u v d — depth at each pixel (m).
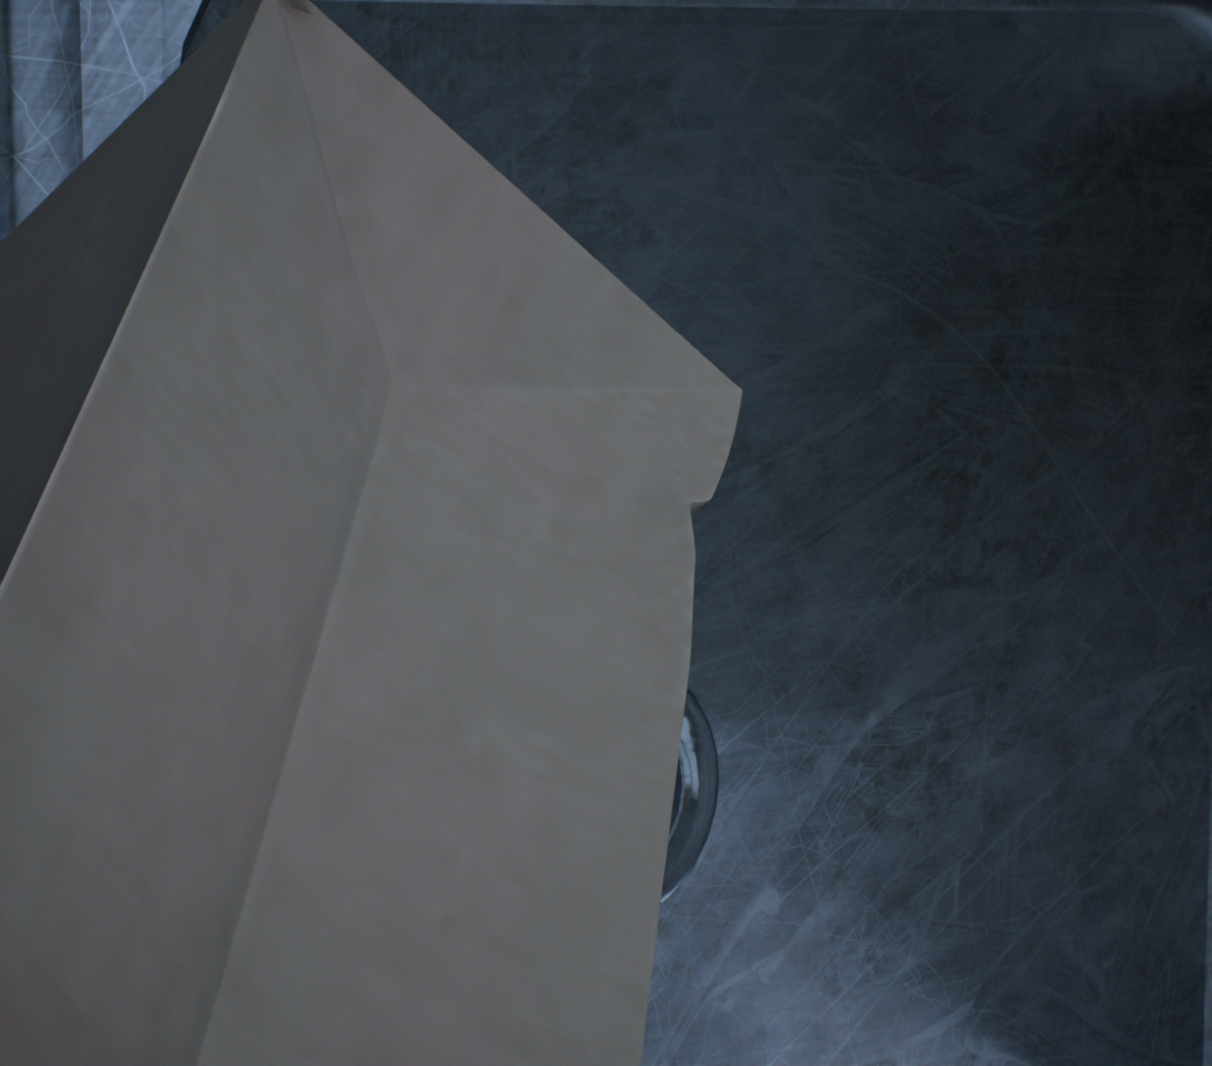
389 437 0.381
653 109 1.055
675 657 0.373
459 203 0.408
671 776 0.355
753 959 1.120
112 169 0.398
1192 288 1.188
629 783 0.351
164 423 0.332
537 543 0.379
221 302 0.353
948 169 1.122
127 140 0.404
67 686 0.296
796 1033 1.134
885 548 1.128
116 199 0.384
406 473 0.377
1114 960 1.209
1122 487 1.182
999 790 1.169
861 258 1.107
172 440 0.331
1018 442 1.154
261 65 0.387
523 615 0.367
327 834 0.323
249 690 0.324
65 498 0.309
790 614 1.110
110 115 0.650
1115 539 1.184
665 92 1.057
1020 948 1.184
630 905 0.335
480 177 0.412
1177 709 1.210
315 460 0.359
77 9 0.643
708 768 1.098
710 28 1.063
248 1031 0.298
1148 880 1.213
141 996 0.285
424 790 0.334
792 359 1.097
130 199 0.377
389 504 0.370
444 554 0.368
